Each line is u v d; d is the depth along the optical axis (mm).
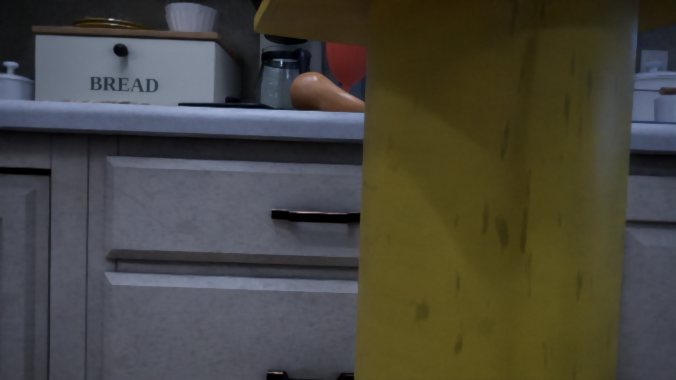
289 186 592
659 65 1052
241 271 610
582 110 193
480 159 194
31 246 616
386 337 223
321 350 601
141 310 598
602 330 206
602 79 196
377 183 231
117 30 931
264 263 603
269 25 306
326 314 599
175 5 1006
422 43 206
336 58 765
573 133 192
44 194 615
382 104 227
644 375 605
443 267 202
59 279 609
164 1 1194
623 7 200
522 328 194
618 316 219
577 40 190
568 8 189
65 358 614
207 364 601
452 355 201
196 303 598
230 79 1074
